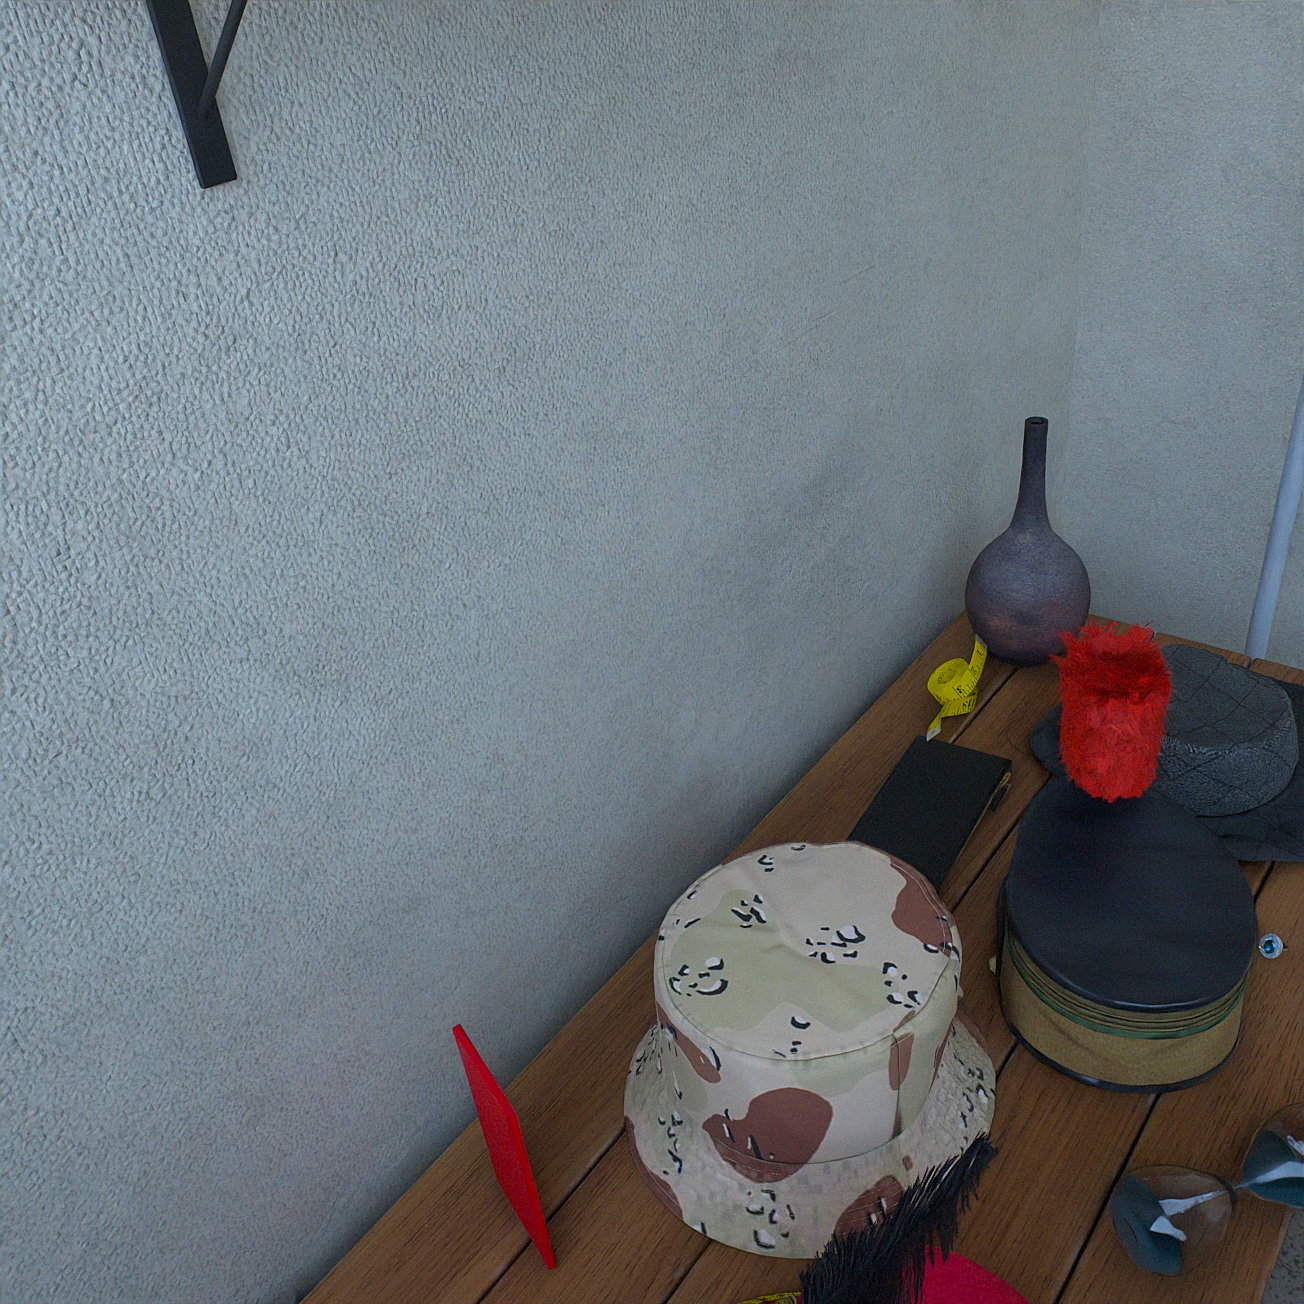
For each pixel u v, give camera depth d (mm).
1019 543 1261
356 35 640
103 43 542
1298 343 1405
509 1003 968
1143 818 938
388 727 786
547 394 823
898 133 1094
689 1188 833
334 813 769
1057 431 1601
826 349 1092
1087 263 1512
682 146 867
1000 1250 791
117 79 550
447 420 759
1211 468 1538
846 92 1012
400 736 797
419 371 731
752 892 875
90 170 551
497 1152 818
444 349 742
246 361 638
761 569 1101
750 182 940
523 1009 985
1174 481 1576
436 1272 819
